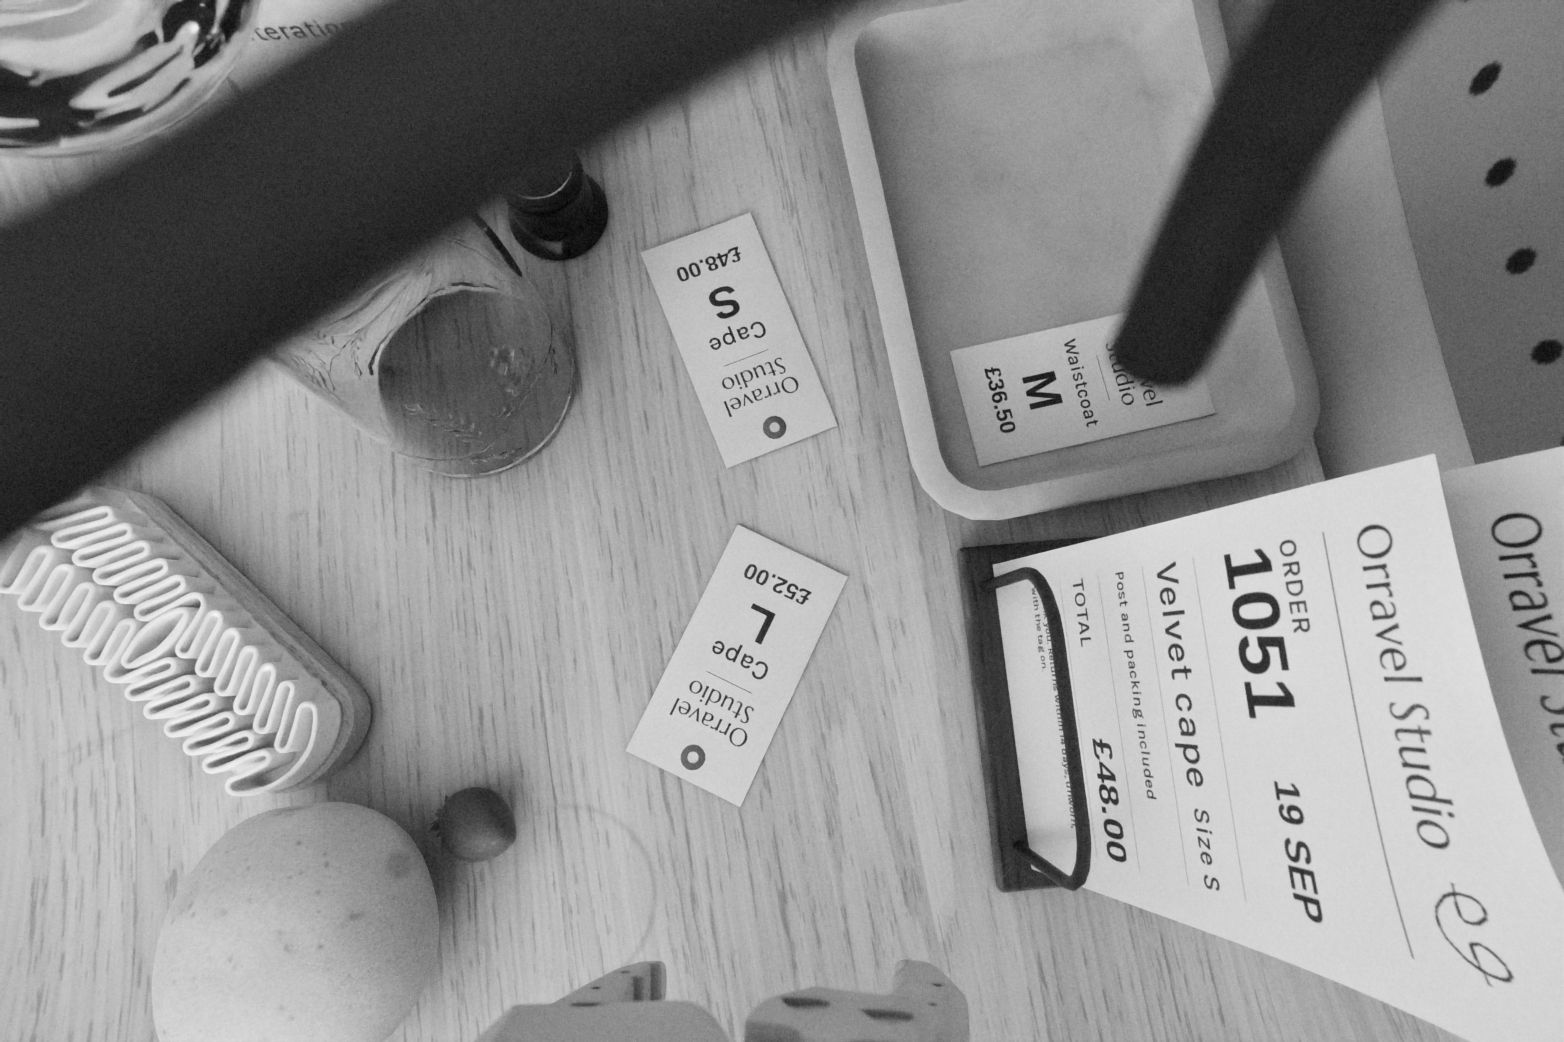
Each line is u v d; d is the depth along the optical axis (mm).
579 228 302
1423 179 246
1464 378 241
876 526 298
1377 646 163
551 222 291
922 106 317
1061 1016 277
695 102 319
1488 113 230
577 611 291
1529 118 223
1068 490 276
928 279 307
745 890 281
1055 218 311
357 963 225
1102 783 242
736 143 317
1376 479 162
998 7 303
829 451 302
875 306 310
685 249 310
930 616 294
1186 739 211
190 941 221
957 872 283
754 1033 90
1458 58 237
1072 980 279
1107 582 236
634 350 306
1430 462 152
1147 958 280
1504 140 227
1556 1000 146
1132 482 277
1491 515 166
